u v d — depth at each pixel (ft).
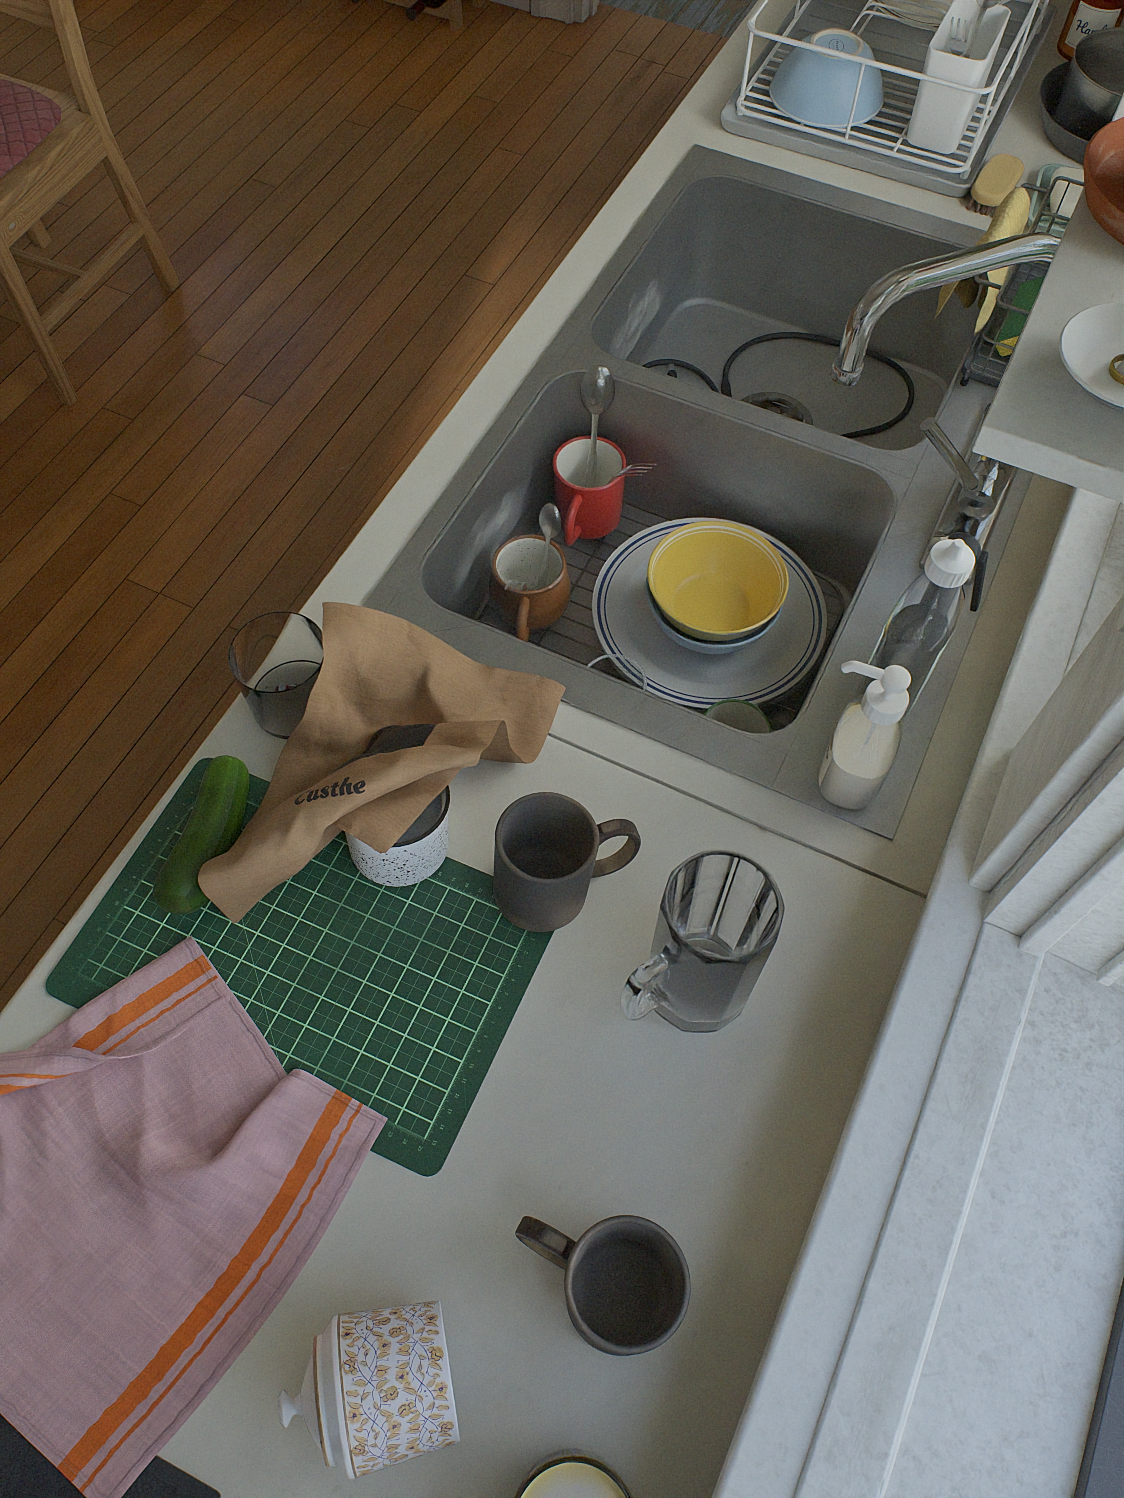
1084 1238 2.437
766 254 4.974
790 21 5.278
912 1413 2.259
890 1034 2.624
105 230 9.184
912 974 2.695
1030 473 3.955
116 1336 2.633
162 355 8.484
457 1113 2.880
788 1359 2.297
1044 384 1.950
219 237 9.152
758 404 4.985
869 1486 2.181
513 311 8.749
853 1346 2.298
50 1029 2.987
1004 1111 2.549
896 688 2.878
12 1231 2.741
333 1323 2.441
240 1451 2.527
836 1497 2.172
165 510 7.747
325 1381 2.342
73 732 6.885
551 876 3.179
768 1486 2.191
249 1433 2.544
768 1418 2.246
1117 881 2.301
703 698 4.016
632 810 3.314
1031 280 4.229
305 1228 2.749
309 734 3.290
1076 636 3.176
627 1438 2.545
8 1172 2.807
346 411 8.216
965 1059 2.584
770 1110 2.899
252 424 8.146
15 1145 2.838
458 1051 2.957
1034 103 5.047
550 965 3.082
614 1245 2.713
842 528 4.257
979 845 2.861
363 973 3.058
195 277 8.913
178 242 9.118
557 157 9.698
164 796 3.329
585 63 10.387
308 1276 2.702
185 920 3.128
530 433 4.179
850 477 4.037
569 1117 2.886
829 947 3.113
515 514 4.378
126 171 7.920
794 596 4.253
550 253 9.086
